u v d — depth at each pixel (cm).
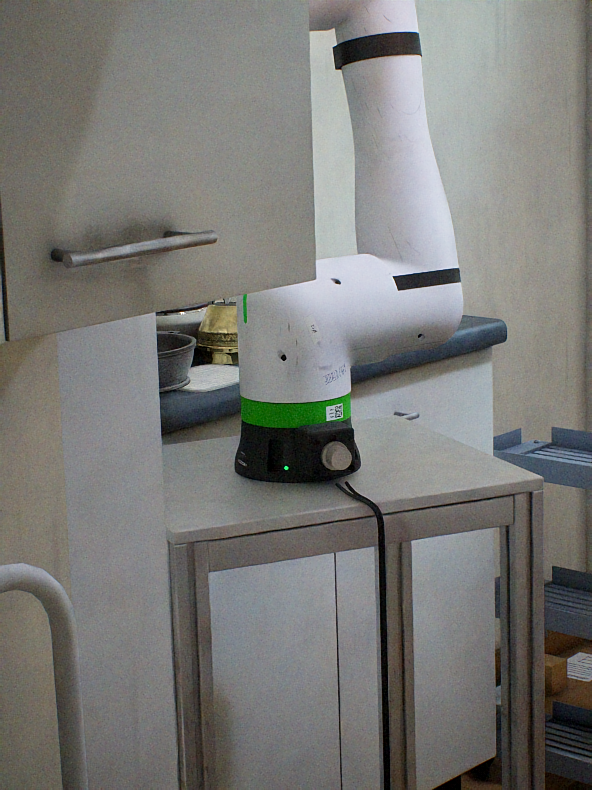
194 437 268.9
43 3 128.7
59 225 132.1
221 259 144.5
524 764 235.0
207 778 217.8
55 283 132.4
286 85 147.6
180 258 141.2
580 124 404.8
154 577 179.1
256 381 229.8
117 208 135.9
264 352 228.3
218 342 284.1
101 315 136.0
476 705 328.6
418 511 222.8
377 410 298.9
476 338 311.1
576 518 421.6
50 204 131.3
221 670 278.8
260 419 230.6
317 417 229.5
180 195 140.5
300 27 148.0
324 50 341.6
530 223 395.3
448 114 370.6
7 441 163.8
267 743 288.5
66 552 170.4
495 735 334.0
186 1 138.6
